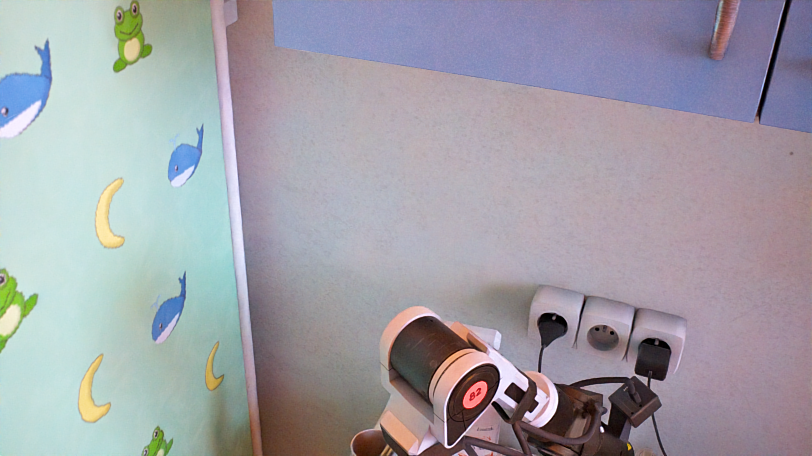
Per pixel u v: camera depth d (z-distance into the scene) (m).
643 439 1.059
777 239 0.858
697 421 1.011
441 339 0.625
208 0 0.895
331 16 0.606
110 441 0.824
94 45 0.696
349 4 0.595
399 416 0.652
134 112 0.779
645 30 0.520
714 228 0.880
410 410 0.643
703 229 0.886
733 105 0.521
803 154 0.804
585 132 0.887
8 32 0.586
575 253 0.965
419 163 0.991
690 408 1.006
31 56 0.616
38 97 0.632
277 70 1.008
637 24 0.521
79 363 0.747
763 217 0.852
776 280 0.880
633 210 0.909
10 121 0.604
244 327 1.148
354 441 0.987
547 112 0.893
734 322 0.925
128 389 0.847
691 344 0.962
